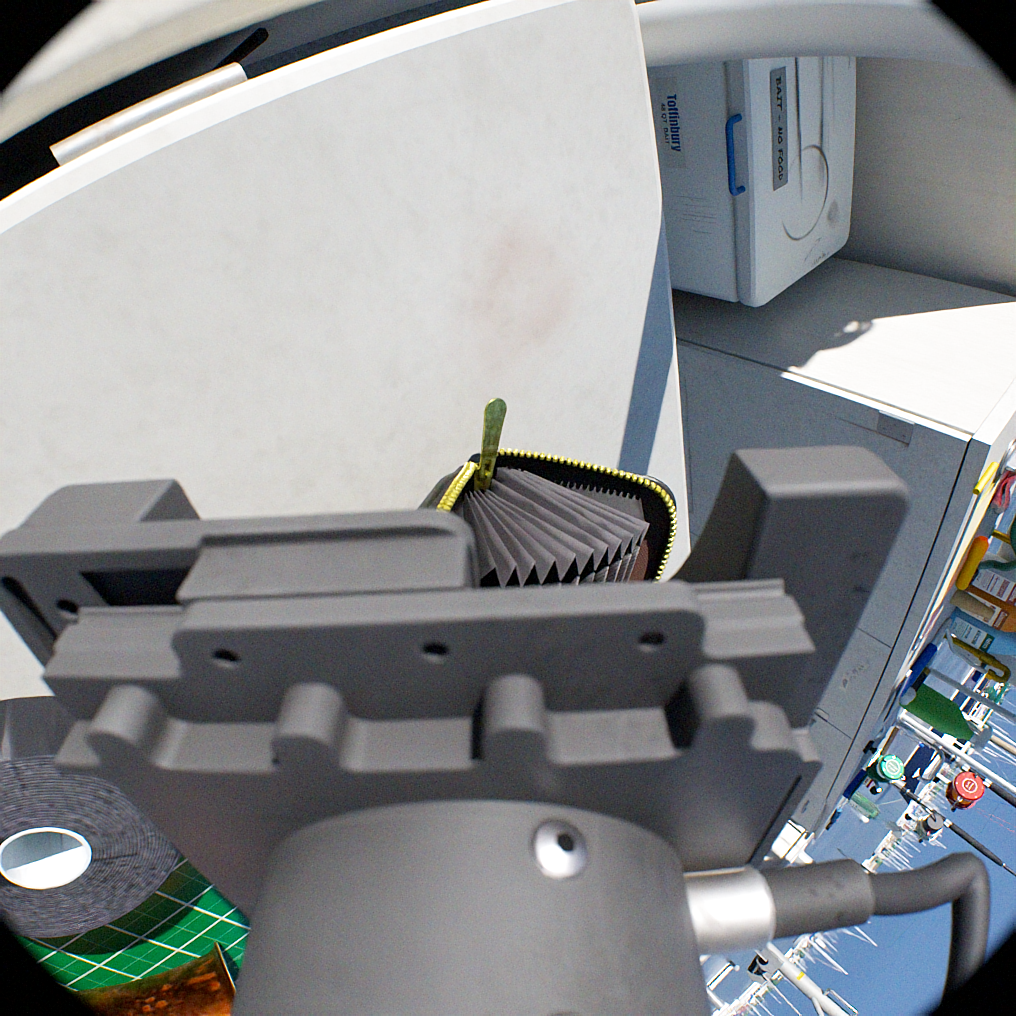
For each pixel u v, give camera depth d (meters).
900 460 0.939
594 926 0.051
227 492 0.160
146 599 0.066
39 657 0.070
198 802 0.058
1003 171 0.937
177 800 0.058
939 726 1.552
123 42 0.139
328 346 0.160
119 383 0.131
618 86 0.178
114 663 0.055
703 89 0.887
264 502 0.169
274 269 0.142
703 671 0.055
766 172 0.934
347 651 0.052
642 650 0.053
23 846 0.149
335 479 0.180
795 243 1.077
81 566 0.060
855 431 0.983
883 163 1.125
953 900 0.069
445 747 0.056
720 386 1.188
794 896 0.069
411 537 0.062
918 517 0.974
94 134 0.138
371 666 0.053
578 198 0.189
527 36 0.152
